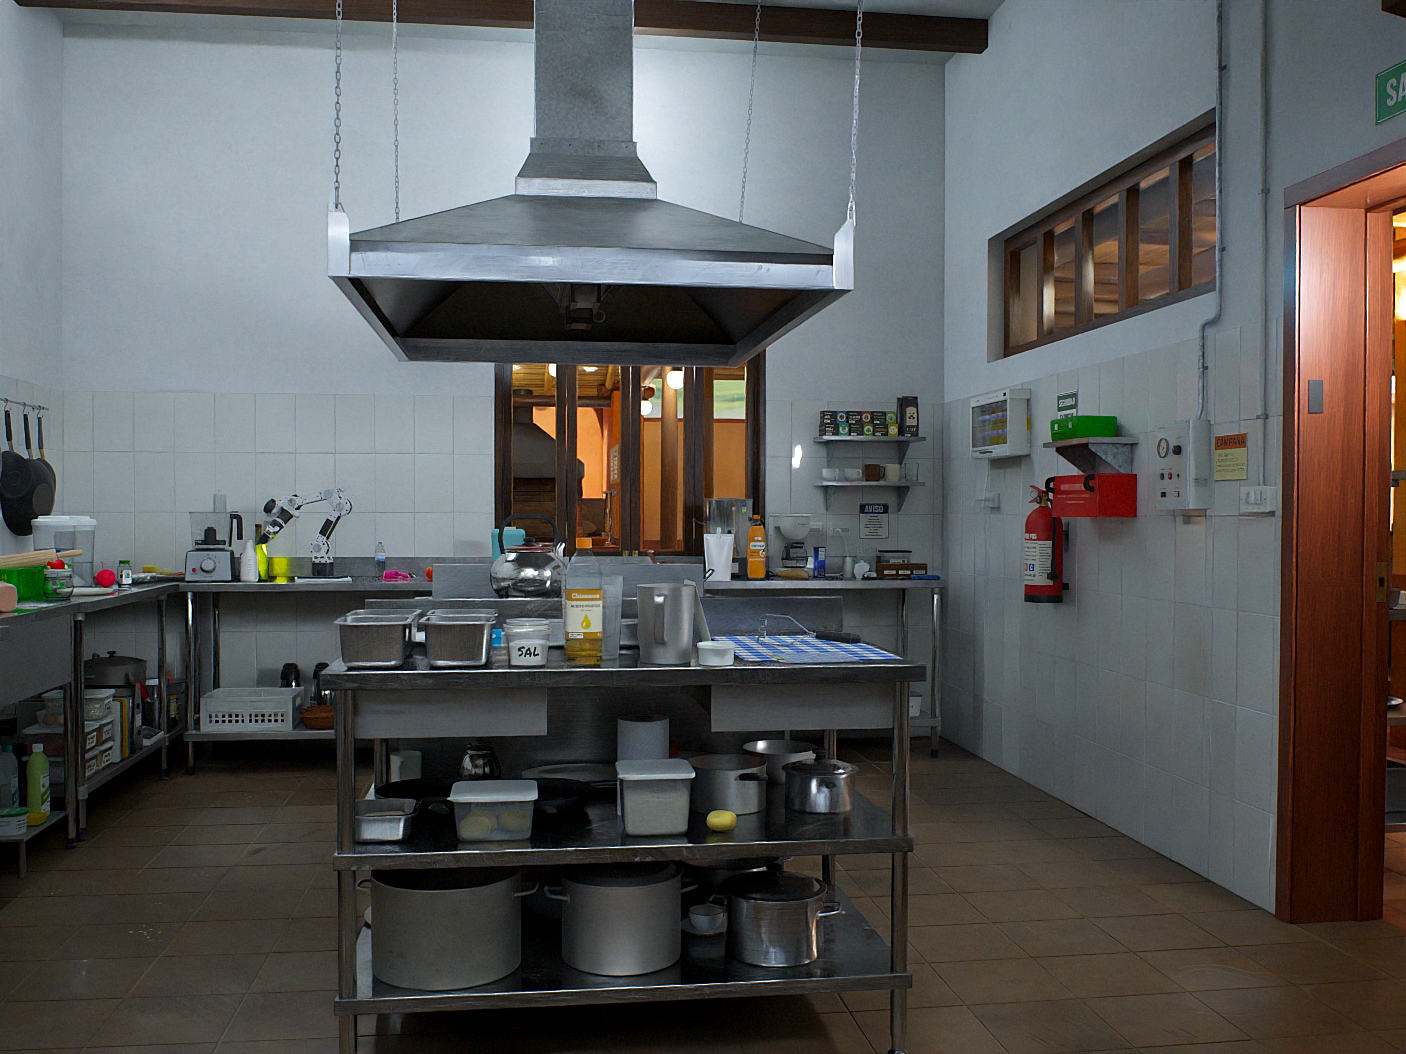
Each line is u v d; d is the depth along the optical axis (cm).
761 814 299.7
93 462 629.3
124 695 572.2
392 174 646.4
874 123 680.2
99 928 366.0
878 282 682.2
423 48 647.2
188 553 577.2
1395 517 658.9
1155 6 454.3
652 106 663.8
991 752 616.4
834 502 681.0
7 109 556.4
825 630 349.4
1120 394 482.4
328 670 261.7
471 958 270.0
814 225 676.8
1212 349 417.2
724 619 345.5
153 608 634.4
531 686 265.2
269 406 640.2
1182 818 436.1
